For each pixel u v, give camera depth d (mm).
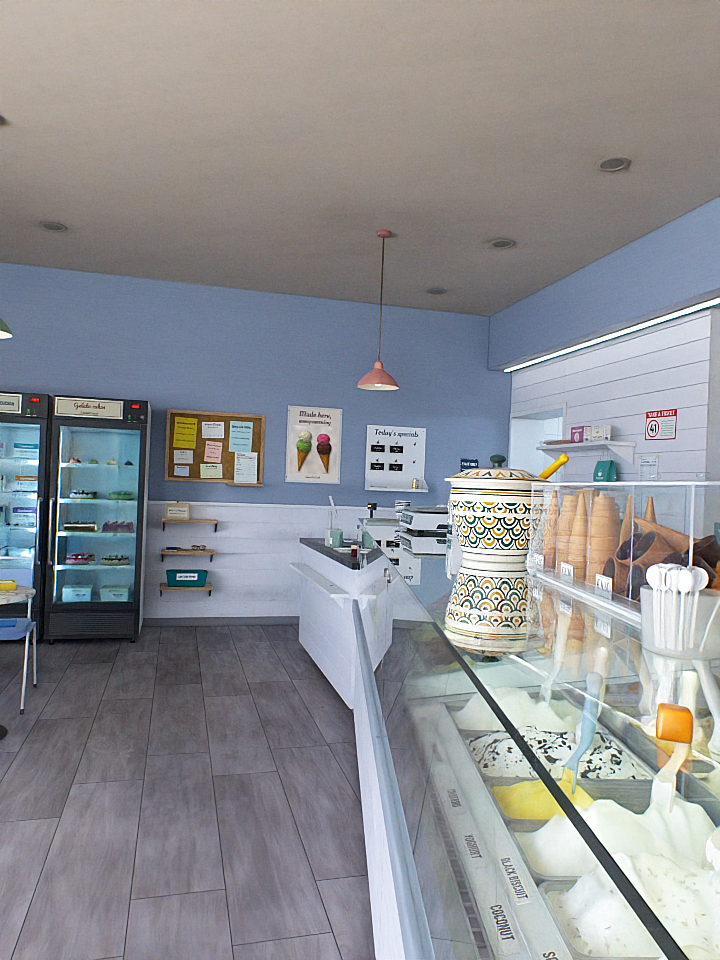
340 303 6801
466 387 7159
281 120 3485
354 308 6839
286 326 6661
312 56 2954
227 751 3478
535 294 6302
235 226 4958
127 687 4474
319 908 2219
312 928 2117
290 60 2988
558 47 2832
